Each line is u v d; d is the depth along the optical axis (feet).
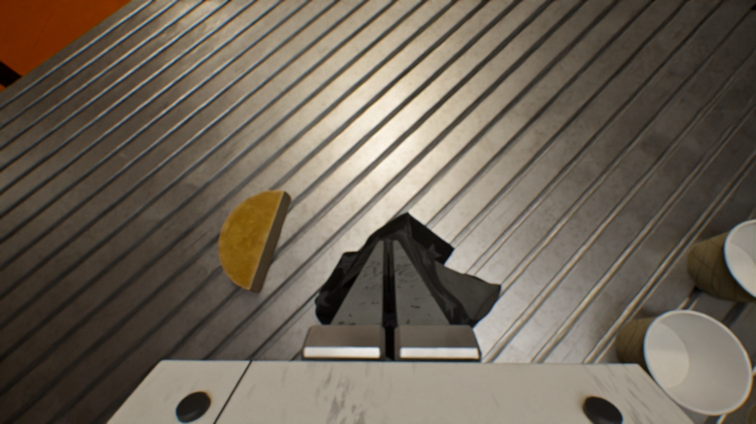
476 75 1.568
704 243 1.177
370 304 0.348
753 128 1.366
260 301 1.321
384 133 1.513
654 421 0.189
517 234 1.314
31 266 1.458
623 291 1.214
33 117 1.729
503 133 1.460
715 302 1.176
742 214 1.263
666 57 1.508
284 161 1.513
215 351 1.313
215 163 1.542
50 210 1.541
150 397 0.216
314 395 0.214
